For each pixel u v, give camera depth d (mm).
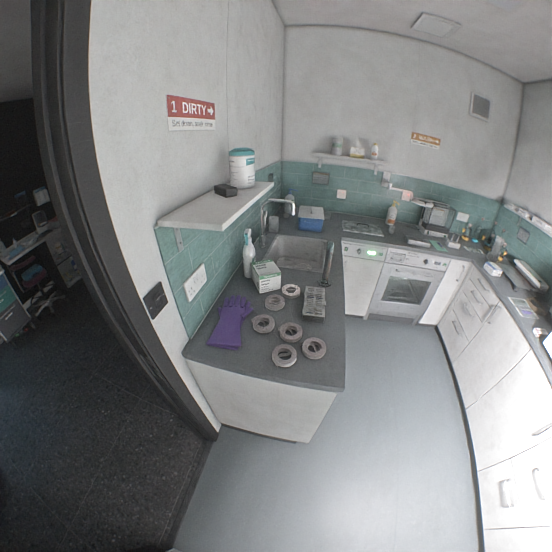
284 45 1349
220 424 1277
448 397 1354
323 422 1321
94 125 295
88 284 431
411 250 1570
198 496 862
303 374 716
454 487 748
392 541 567
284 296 1064
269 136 1483
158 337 616
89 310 2104
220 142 823
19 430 776
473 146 1410
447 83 1177
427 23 735
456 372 1420
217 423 1219
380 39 1132
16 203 1520
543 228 895
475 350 1254
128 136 391
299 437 1076
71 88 203
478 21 471
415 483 862
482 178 1536
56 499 519
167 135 518
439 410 1277
